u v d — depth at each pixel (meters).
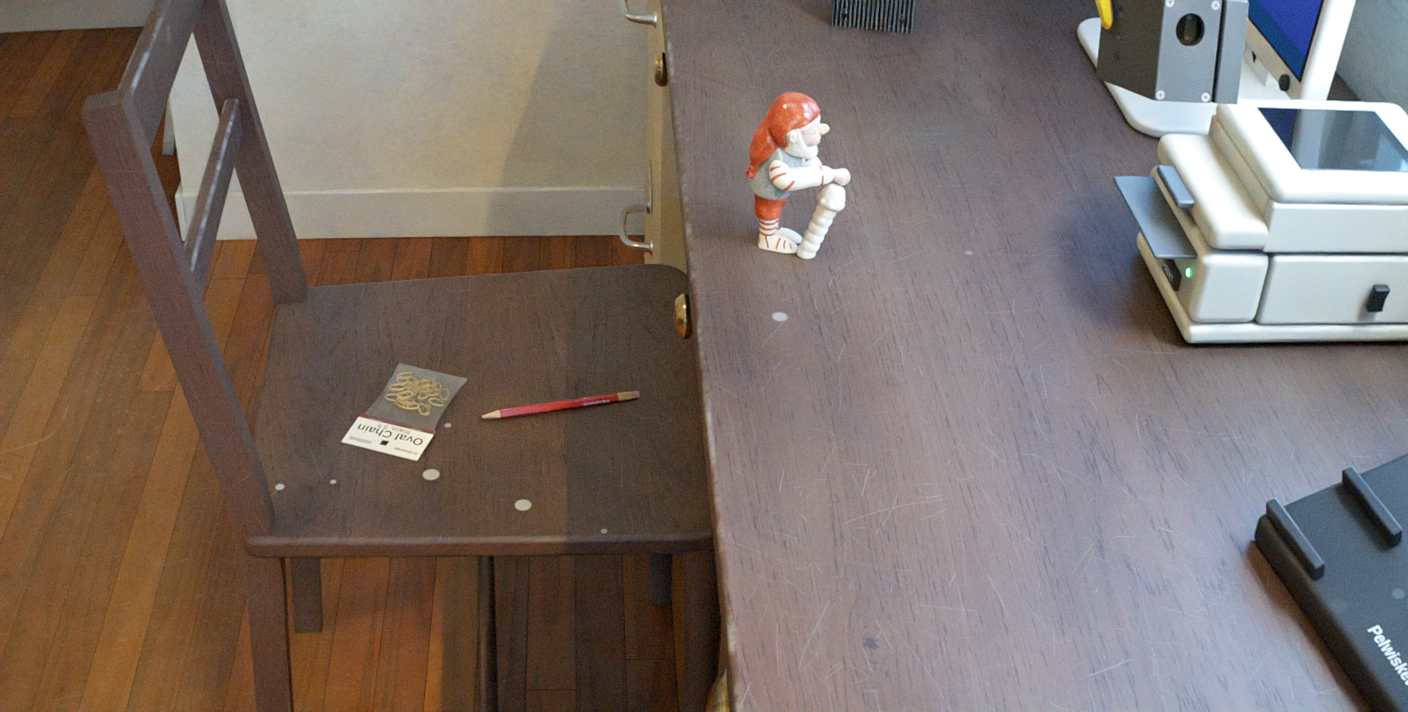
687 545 1.376
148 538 2.019
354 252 2.580
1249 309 1.082
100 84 3.058
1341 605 0.865
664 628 1.925
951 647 0.868
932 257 1.188
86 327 2.393
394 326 1.609
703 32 1.494
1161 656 0.864
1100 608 0.894
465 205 2.591
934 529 0.946
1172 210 1.117
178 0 1.322
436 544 1.361
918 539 0.939
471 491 1.410
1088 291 1.157
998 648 0.868
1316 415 1.043
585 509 1.395
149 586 1.949
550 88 2.496
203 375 1.257
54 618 1.894
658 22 1.994
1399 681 0.816
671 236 2.021
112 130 1.129
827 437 1.014
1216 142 1.133
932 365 1.079
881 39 1.494
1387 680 0.819
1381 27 1.421
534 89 2.496
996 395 1.053
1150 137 1.355
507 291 1.664
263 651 1.430
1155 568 0.921
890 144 1.327
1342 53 1.506
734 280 1.156
